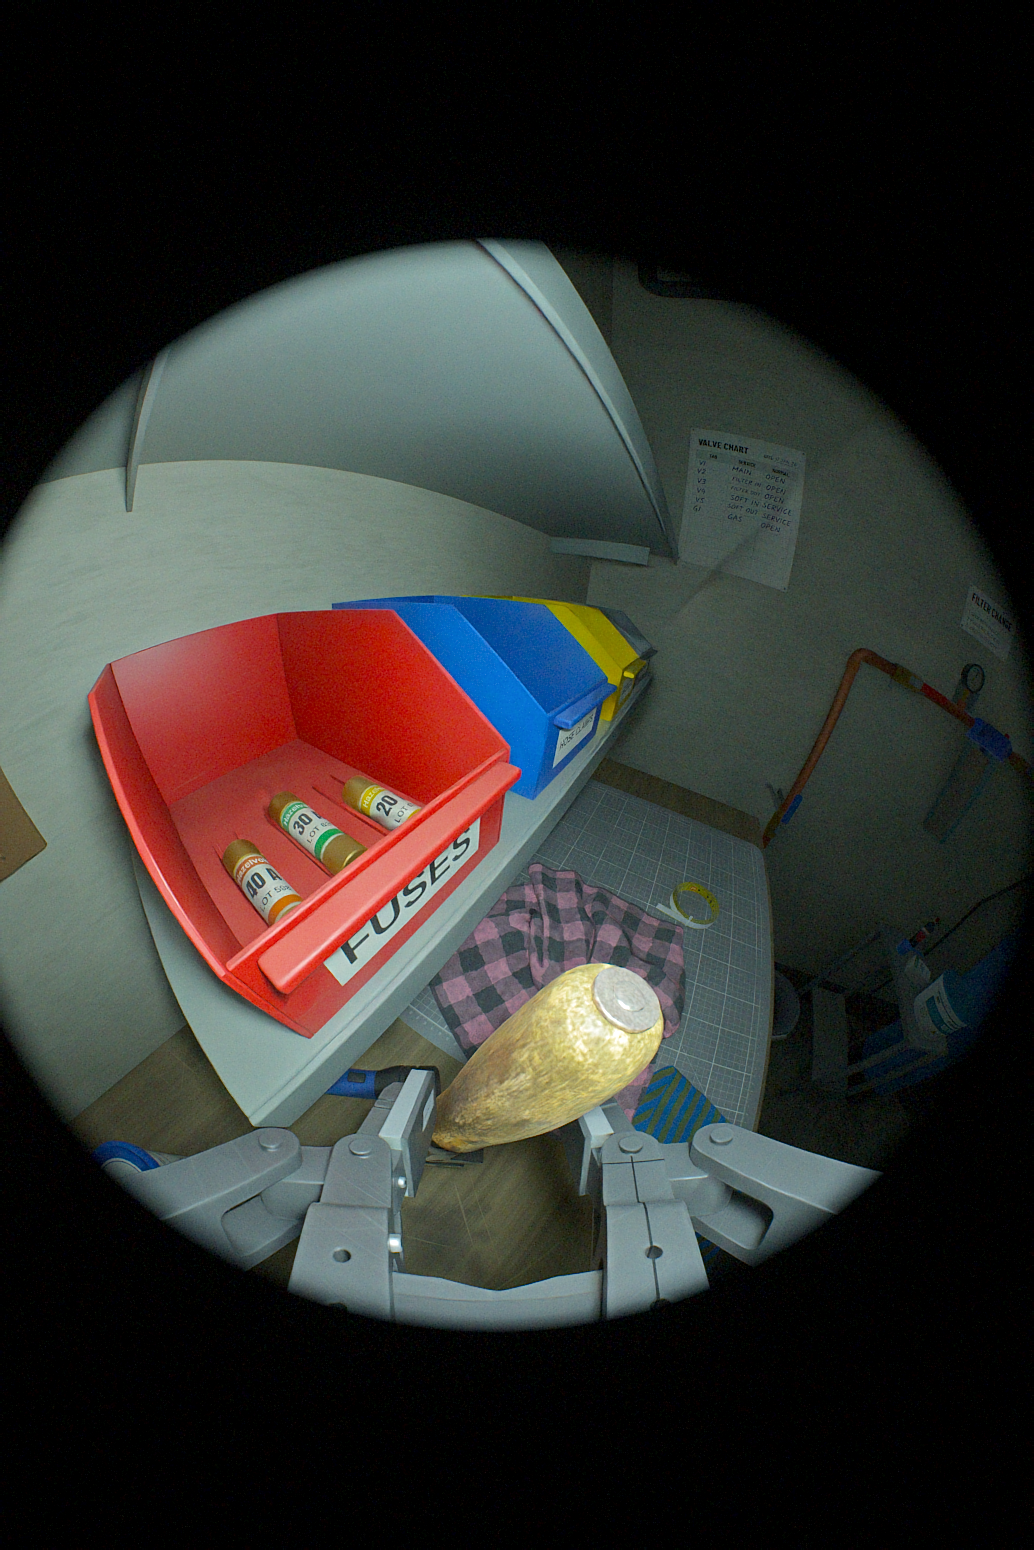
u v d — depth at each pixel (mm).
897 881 537
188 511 112
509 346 55
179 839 140
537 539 497
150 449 55
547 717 186
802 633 533
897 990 380
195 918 59
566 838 551
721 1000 300
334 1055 86
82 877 118
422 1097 60
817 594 463
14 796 59
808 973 855
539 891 405
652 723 888
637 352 314
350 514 222
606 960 330
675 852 532
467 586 407
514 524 426
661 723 872
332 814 187
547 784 235
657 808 641
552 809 217
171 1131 103
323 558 226
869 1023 669
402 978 115
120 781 51
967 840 323
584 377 71
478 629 333
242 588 180
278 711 239
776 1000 814
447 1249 89
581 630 324
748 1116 169
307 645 197
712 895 431
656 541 389
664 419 423
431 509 293
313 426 105
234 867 121
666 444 466
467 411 112
